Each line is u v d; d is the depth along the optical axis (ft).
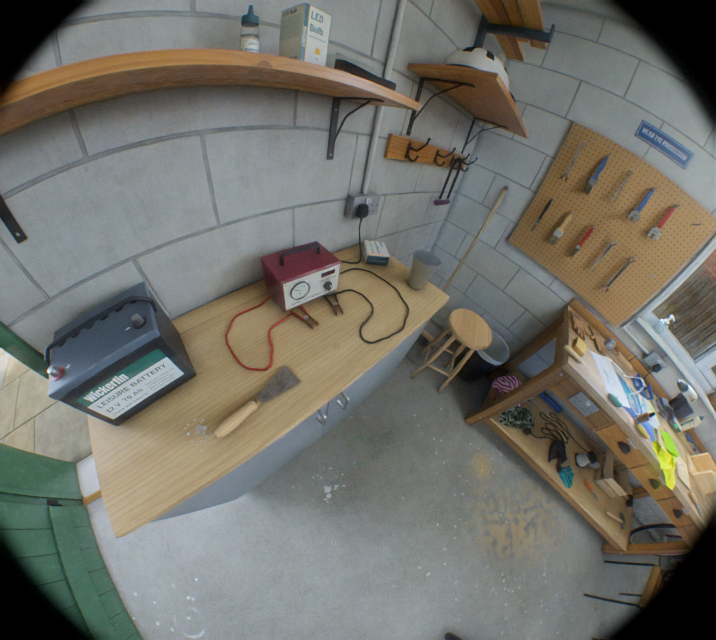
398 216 3.212
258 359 1.593
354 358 1.743
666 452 1.085
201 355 1.512
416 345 5.667
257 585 1.858
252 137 1.185
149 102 0.611
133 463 0.874
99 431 0.903
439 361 5.418
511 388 4.126
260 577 1.961
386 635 1.458
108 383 0.810
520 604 1.559
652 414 1.307
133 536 1.740
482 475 3.520
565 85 1.486
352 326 1.966
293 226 2.038
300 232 2.155
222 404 1.306
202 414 1.225
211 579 1.734
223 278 1.847
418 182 2.921
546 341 3.616
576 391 2.169
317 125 1.419
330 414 2.409
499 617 1.464
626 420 1.543
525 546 2.401
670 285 1.468
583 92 1.355
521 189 3.032
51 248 0.620
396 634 1.467
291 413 1.367
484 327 3.712
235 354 1.582
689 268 1.124
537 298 3.704
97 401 0.781
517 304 4.128
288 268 1.777
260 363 1.573
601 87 1.106
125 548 1.539
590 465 2.832
